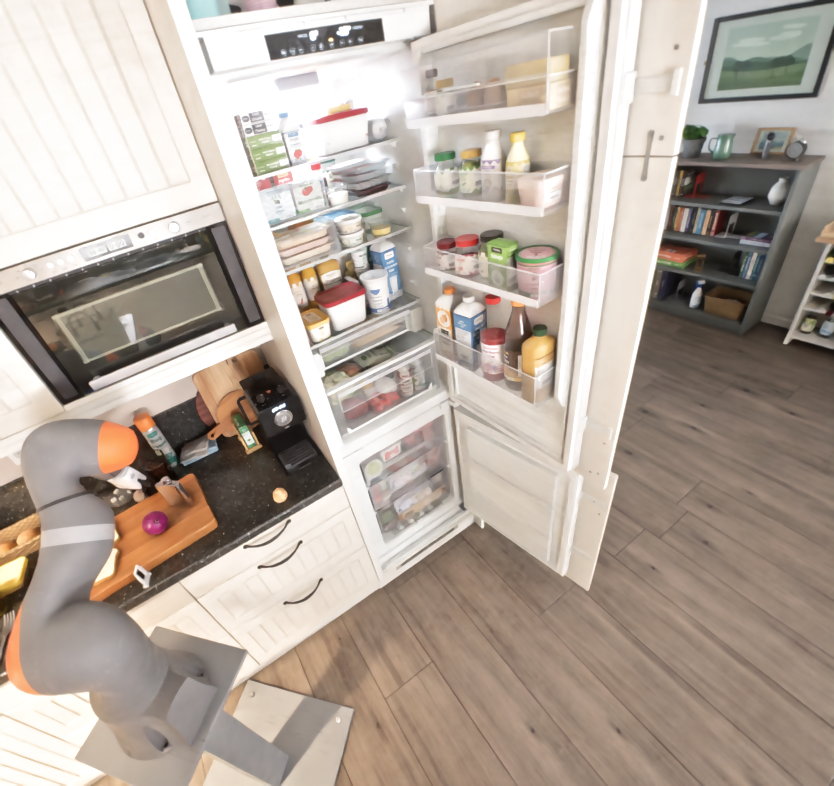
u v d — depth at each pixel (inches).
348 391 54.52
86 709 50.02
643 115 27.24
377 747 59.12
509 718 59.18
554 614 69.52
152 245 40.14
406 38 36.70
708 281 132.12
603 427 43.34
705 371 111.20
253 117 39.12
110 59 32.36
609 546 77.28
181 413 63.45
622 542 77.43
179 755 36.22
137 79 33.84
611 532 79.44
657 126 26.88
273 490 55.66
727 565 70.44
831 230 96.84
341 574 66.00
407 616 73.71
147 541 50.47
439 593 76.05
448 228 46.47
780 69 96.38
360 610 76.08
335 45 33.90
